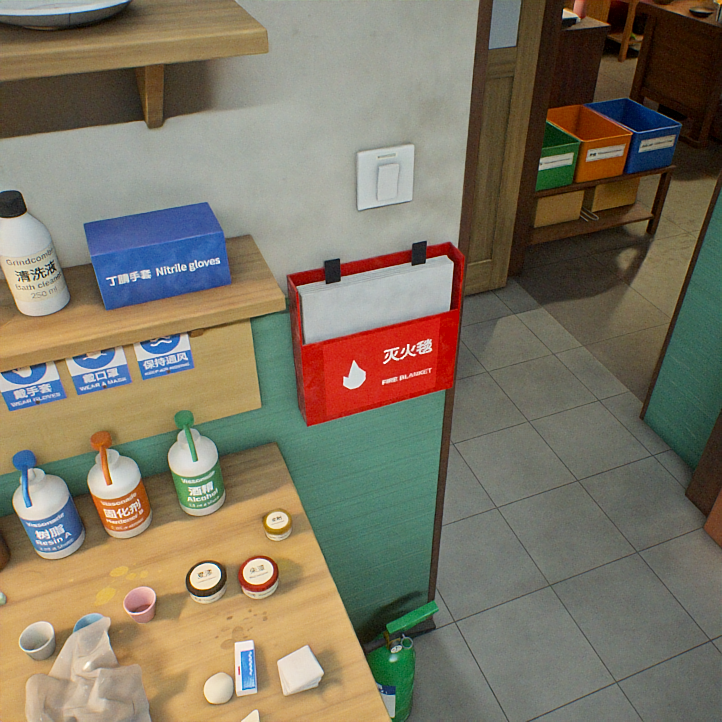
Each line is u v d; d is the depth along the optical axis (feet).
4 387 3.112
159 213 2.811
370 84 2.999
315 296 3.392
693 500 7.235
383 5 2.824
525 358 9.133
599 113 11.023
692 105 14.538
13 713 2.829
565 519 7.094
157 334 2.673
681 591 6.451
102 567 3.366
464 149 3.367
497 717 5.564
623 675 5.832
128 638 3.082
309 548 3.453
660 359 7.670
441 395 4.356
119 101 2.665
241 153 2.964
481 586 6.489
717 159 14.181
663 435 7.940
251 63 2.764
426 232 3.573
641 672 5.853
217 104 2.808
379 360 3.749
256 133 2.937
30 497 3.178
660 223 12.041
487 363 9.051
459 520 7.082
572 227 11.199
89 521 3.580
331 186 3.215
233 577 3.324
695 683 5.780
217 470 3.512
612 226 11.290
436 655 5.966
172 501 3.683
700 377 7.183
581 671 5.859
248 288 2.831
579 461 7.715
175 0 2.365
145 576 3.326
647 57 15.297
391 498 4.789
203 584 3.185
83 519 3.590
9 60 1.884
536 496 7.327
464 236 3.669
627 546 6.839
